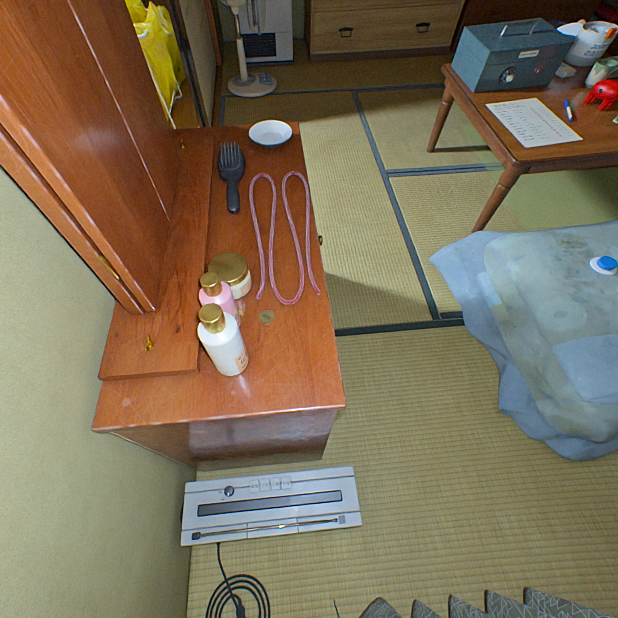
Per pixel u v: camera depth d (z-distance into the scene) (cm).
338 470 86.5
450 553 90.4
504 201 165.0
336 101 217.9
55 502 43.0
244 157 84.2
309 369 53.7
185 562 87.1
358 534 92.7
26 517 38.5
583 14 242.7
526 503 96.5
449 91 157.2
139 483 65.4
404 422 108.7
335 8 223.5
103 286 58.2
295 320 58.6
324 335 57.0
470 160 183.0
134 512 62.6
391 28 235.5
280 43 236.3
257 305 60.3
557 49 133.1
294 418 56.9
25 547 38.3
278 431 64.2
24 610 38.0
